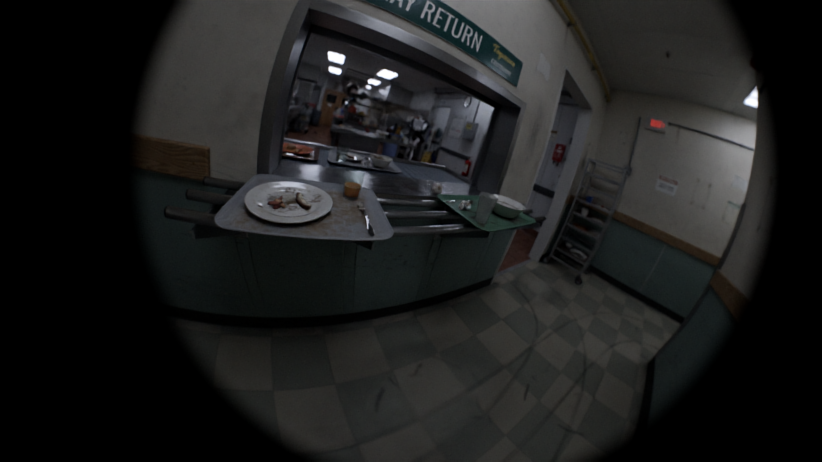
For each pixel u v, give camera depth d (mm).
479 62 882
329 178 724
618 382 583
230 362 271
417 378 666
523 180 1409
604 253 2128
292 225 362
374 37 641
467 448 323
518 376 750
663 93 1582
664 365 461
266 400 238
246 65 366
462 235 909
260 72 404
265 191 409
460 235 920
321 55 4759
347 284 808
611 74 1934
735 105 719
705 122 1168
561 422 416
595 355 866
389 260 918
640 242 1761
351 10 501
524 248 2609
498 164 1247
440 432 394
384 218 545
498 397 609
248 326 493
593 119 2059
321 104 8969
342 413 363
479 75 900
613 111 2261
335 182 709
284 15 381
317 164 844
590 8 1124
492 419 478
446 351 883
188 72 229
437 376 703
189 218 188
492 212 946
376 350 762
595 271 2167
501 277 1807
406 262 987
